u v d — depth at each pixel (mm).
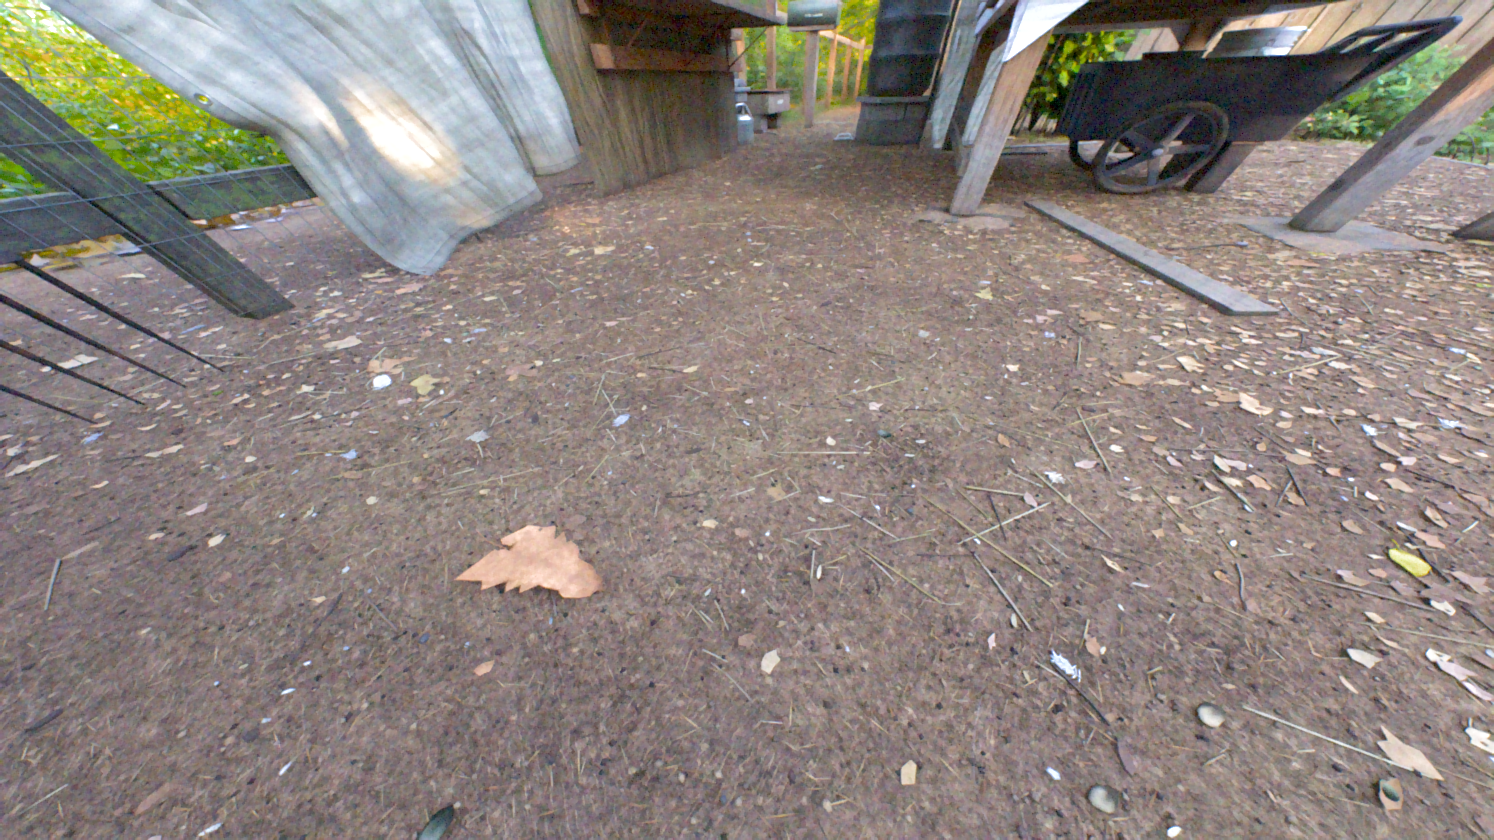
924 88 2906
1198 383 680
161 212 795
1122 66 1466
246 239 1505
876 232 1390
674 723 335
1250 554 439
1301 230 1278
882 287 1023
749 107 3945
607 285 1075
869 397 671
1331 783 298
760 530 477
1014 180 2012
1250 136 1520
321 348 844
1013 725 329
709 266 1170
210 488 549
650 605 411
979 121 3011
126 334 917
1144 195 1712
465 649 383
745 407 658
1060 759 312
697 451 581
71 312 1020
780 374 730
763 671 363
